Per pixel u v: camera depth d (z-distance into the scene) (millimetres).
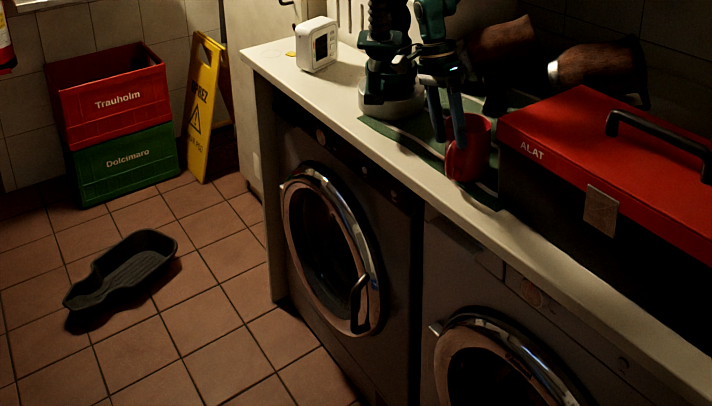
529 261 893
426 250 1266
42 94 2528
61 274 2106
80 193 2407
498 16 1522
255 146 2308
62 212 2426
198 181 2605
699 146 796
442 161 1139
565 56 1289
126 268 2121
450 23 1418
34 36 2450
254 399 1655
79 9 2524
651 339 762
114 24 2623
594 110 983
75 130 2324
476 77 1364
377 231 1380
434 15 1024
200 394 1673
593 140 899
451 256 1196
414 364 1409
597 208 815
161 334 1862
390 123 1275
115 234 2295
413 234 1279
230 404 1643
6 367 1764
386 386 1505
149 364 1764
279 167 1784
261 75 1709
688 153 862
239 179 2611
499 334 1065
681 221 728
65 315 1938
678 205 755
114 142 2429
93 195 2441
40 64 2492
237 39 2231
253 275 2084
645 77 1264
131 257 2172
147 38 2725
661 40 1351
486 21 1498
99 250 2217
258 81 1709
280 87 1486
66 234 2302
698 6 1268
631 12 1397
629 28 1410
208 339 1841
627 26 1413
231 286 2039
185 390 1683
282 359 1770
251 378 1714
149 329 1881
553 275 866
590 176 830
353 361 1642
